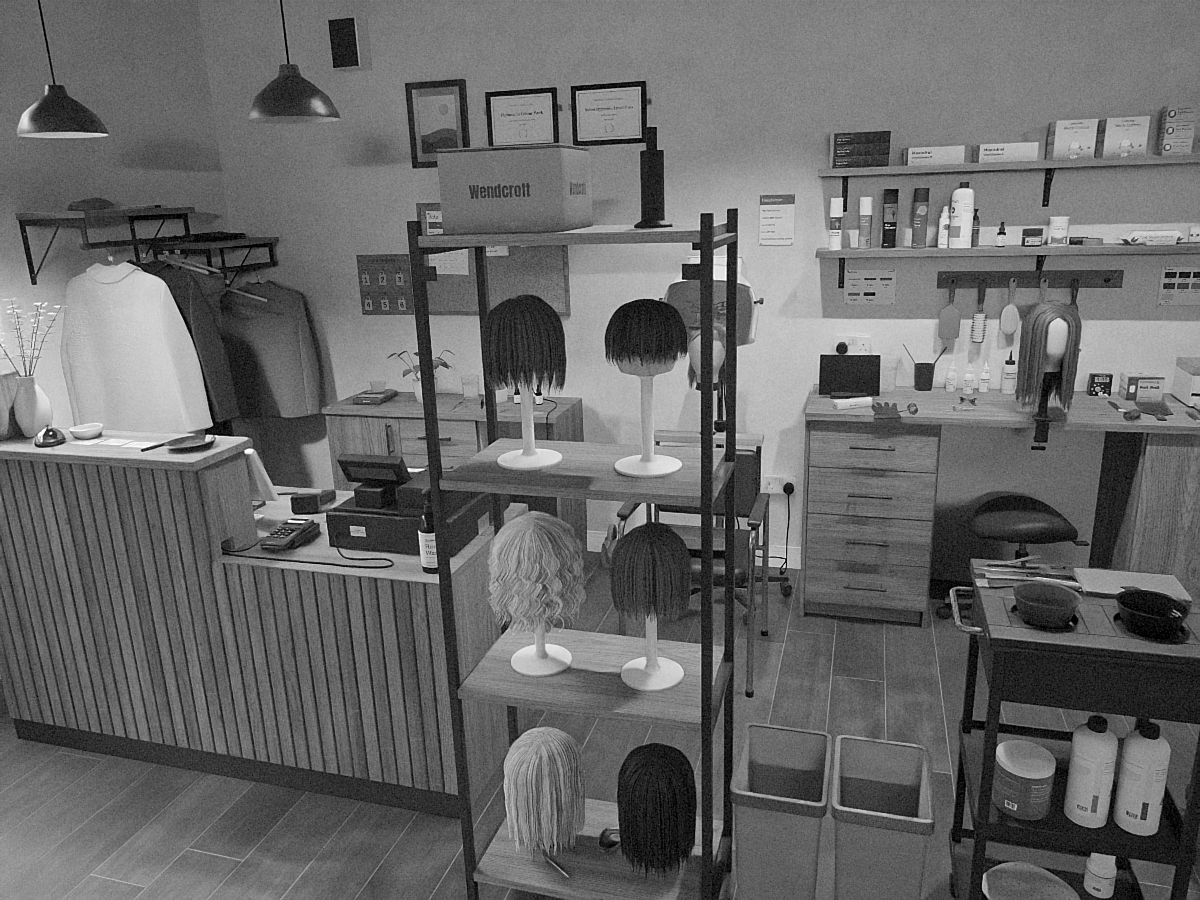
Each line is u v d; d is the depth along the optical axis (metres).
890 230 3.629
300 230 4.546
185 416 3.596
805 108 3.713
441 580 2.010
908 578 3.592
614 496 1.830
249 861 2.489
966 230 3.490
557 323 1.950
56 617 2.871
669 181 3.952
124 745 2.960
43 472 2.713
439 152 1.787
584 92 3.940
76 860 2.517
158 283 3.533
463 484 1.925
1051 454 3.807
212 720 2.796
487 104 4.070
